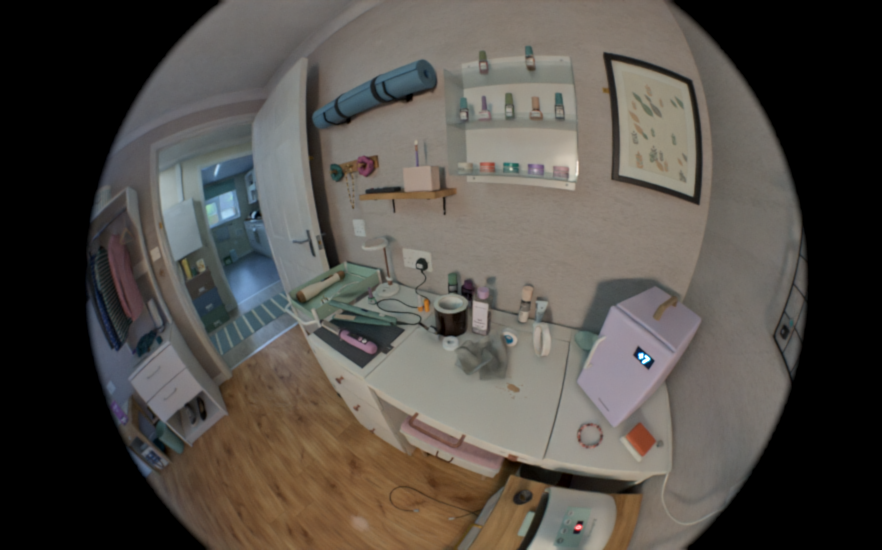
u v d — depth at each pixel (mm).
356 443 983
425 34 460
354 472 817
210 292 1693
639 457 252
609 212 510
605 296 615
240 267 3680
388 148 772
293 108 695
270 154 973
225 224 3804
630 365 326
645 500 193
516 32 353
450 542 494
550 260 670
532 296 758
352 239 1120
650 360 277
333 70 683
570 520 203
